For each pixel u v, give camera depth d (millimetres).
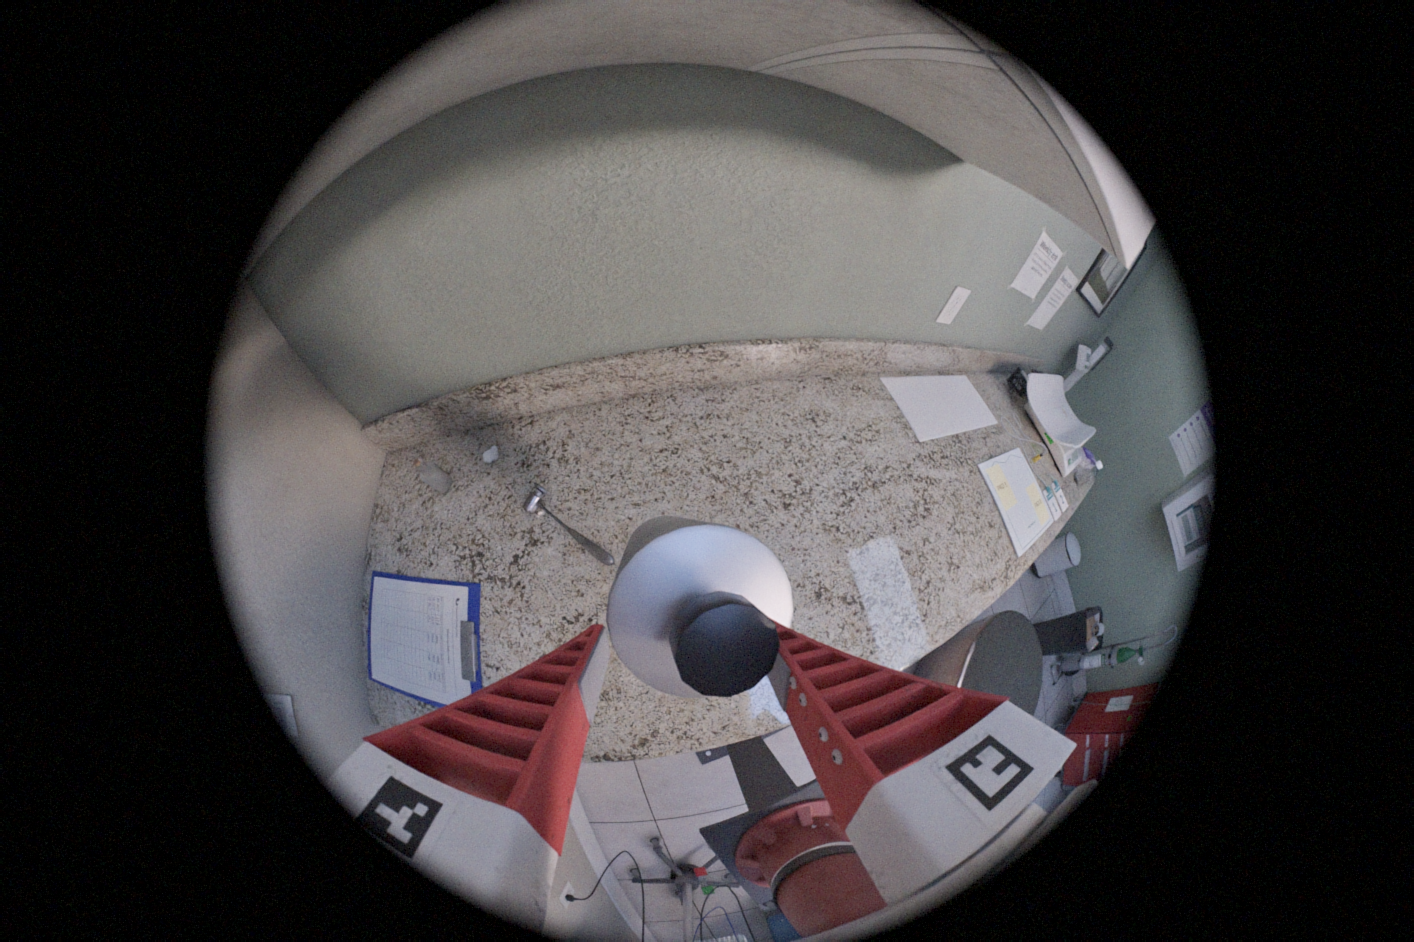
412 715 222
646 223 317
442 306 303
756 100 184
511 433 518
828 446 556
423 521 406
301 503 199
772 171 275
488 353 409
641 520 458
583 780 733
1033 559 445
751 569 109
